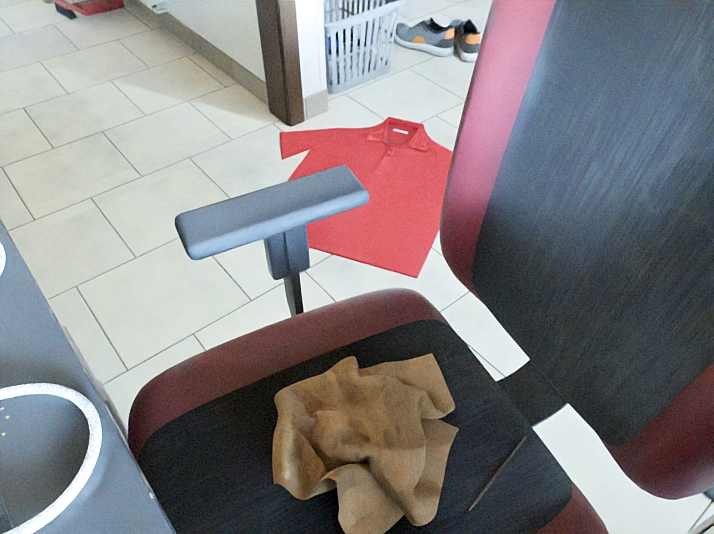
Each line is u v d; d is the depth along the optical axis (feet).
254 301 4.773
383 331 2.616
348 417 2.222
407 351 2.535
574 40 1.737
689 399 1.619
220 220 2.244
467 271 2.532
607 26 1.623
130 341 4.477
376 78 7.490
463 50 7.739
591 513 2.040
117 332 4.538
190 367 2.409
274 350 2.480
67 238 5.302
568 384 2.130
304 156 6.245
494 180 2.191
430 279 4.961
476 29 7.758
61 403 1.403
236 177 5.972
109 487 1.257
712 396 1.512
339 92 7.220
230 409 2.331
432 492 2.036
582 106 1.758
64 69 7.604
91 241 5.275
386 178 5.956
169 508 2.060
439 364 2.483
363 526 1.973
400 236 5.322
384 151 6.282
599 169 1.749
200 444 2.221
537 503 2.071
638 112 1.595
